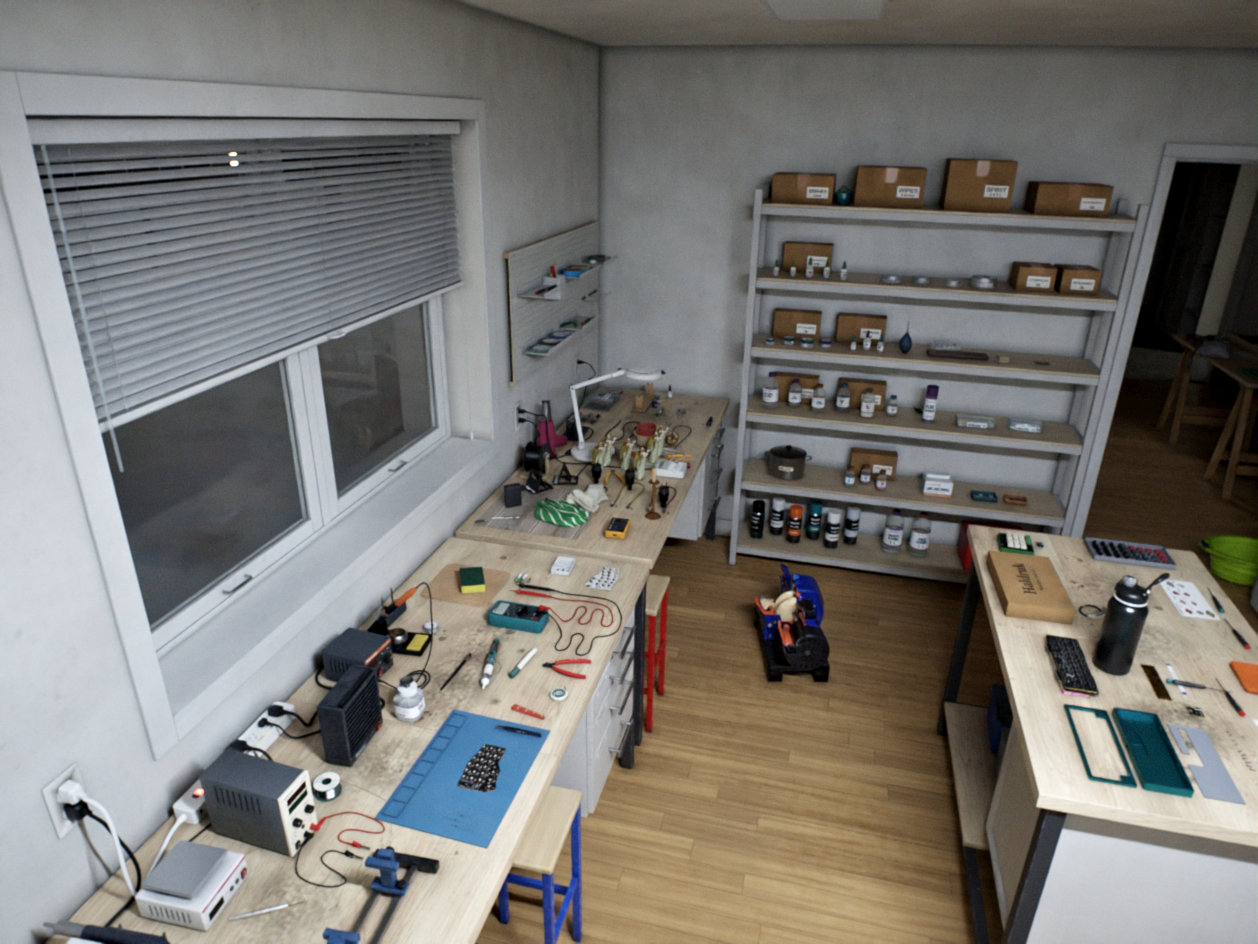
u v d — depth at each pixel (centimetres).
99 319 145.5
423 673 206.6
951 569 394.6
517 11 260.5
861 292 353.8
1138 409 665.0
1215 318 819.2
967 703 320.5
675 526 395.2
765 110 365.8
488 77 266.8
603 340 426.8
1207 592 236.9
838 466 418.8
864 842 257.1
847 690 327.3
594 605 237.8
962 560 396.7
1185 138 328.0
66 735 137.9
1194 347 552.9
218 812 155.8
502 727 188.8
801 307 394.0
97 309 144.1
